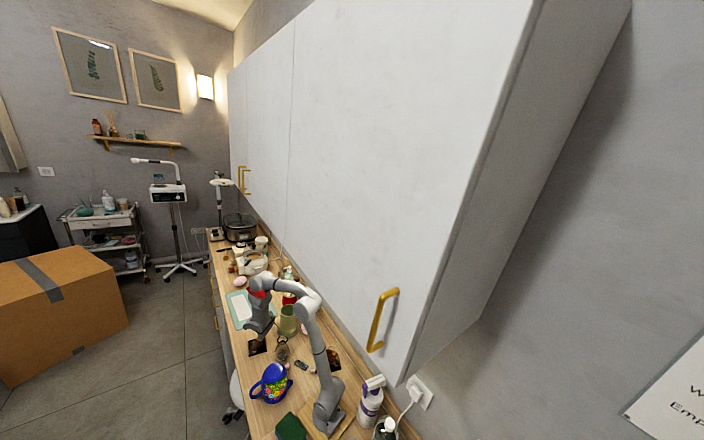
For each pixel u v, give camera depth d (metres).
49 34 1.711
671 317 0.313
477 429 0.563
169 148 2.390
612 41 0.322
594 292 0.372
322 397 0.698
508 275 0.473
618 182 0.340
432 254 0.263
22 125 1.794
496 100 0.195
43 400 1.355
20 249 1.757
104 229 2.327
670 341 0.316
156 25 2.010
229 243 1.785
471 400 0.568
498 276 0.478
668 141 0.301
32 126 1.824
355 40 0.337
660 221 0.313
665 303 0.316
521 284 0.455
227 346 1.394
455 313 0.381
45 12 1.667
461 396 0.590
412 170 0.275
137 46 1.991
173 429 1.322
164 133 2.320
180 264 2.602
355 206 0.377
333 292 0.469
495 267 0.428
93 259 1.741
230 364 1.504
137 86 2.067
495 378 0.515
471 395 0.567
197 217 2.806
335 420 0.737
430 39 0.239
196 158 2.565
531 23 0.180
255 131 0.844
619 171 0.338
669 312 0.314
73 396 1.395
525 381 0.466
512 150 0.254
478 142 0.210
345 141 0.382
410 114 0.269
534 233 0.430
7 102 1.715
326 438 0.710
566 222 0.391
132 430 1.291
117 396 1.430
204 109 2.440
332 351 0.953
